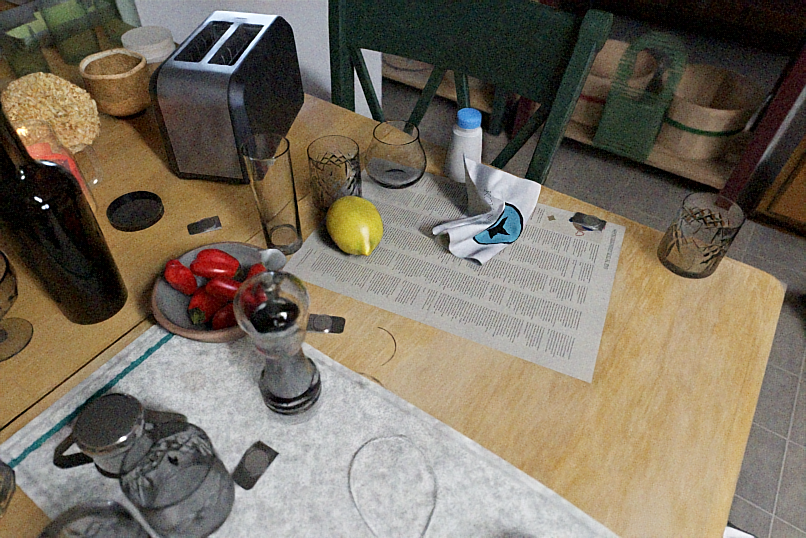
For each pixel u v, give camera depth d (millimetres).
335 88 1055
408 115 2467
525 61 864
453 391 615
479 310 697
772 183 1786
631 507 529
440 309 697
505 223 800
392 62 2566
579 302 709
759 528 1246
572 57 797
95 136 909
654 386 624
